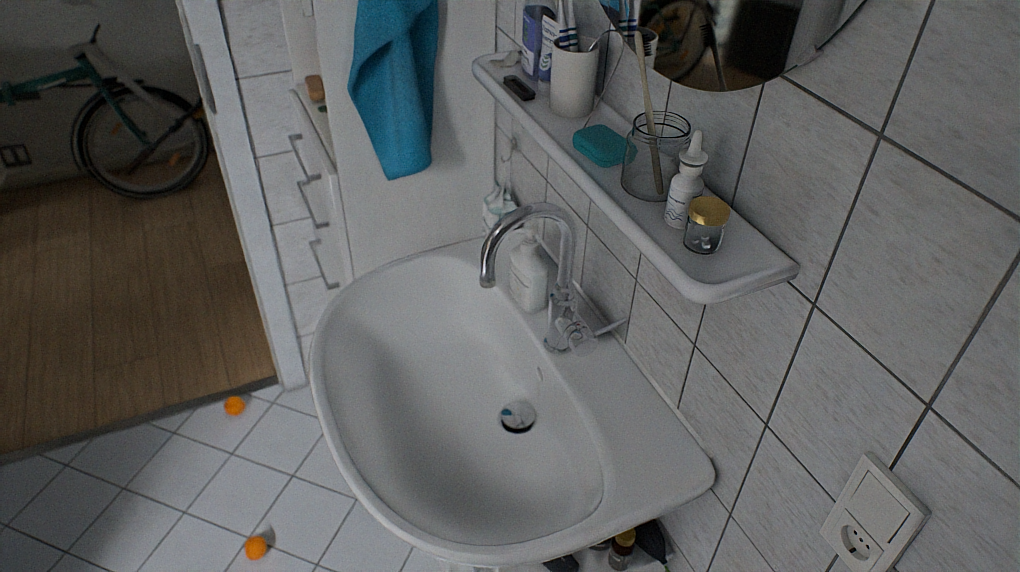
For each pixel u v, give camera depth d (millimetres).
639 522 973
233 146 1686
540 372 1241
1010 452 599
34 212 2921
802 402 827
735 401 950
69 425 2113
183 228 2863
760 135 778
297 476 2004
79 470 1998
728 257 783
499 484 1170
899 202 638
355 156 1379
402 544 1856
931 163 600
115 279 2617
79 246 2759
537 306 1245
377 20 1189
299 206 1874
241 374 2284
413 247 1574
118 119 3074
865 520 766
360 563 1814
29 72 2824
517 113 1026
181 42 2997
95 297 2541
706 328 968
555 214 1003
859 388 740
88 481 1971
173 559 1807
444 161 1472
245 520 1896
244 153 1708
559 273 1097
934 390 654
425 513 1098
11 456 2021
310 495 1959
